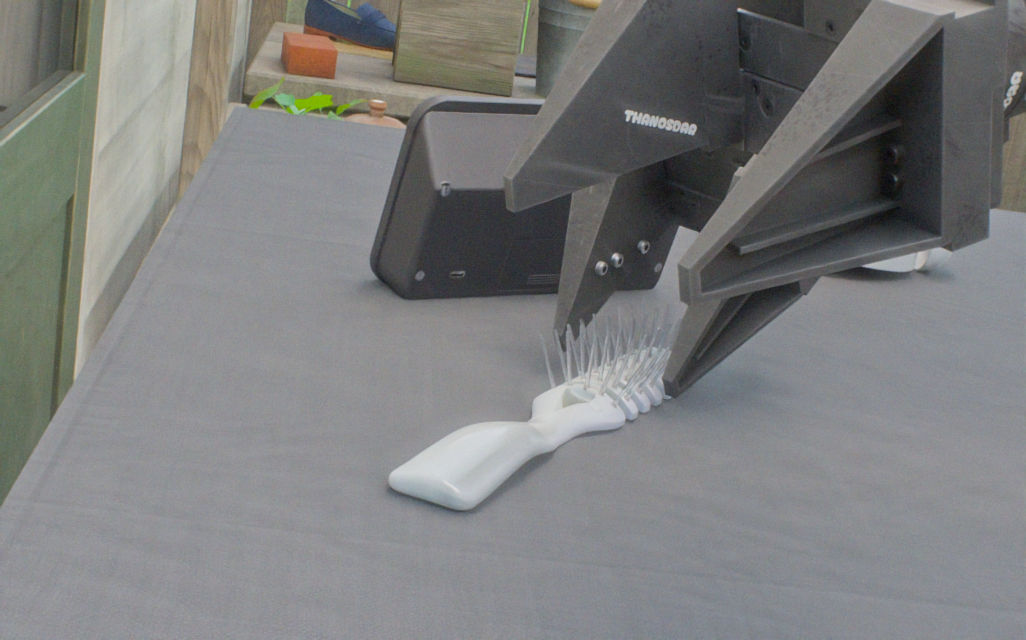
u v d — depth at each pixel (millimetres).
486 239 857
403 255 845
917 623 559
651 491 641
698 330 717
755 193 456
